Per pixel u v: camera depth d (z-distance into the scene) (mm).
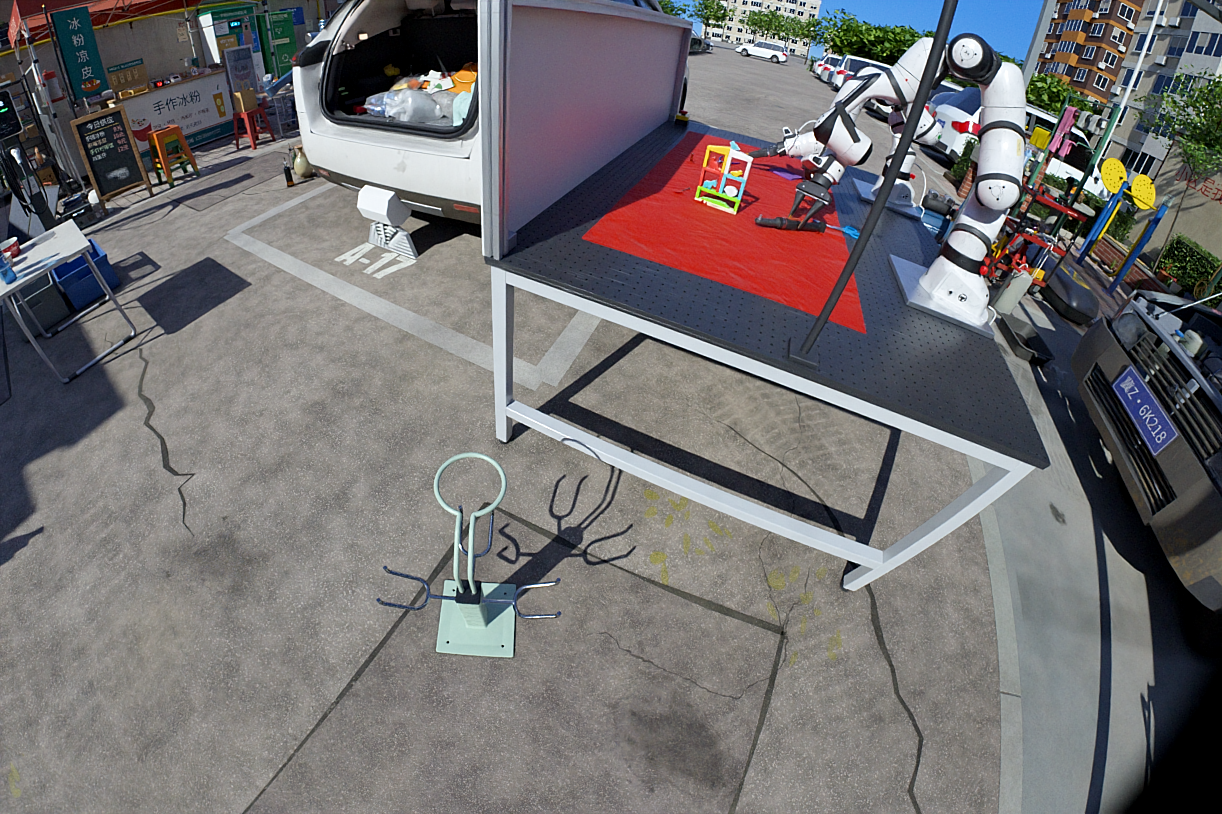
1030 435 520
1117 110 1768
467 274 2232
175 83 3882
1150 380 855
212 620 844
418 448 1382
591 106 1197
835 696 720
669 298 845
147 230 2655
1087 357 1161
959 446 578
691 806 569
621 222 1112
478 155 1774
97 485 1083
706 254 996
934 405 602
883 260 1041
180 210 2928
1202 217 1872
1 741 372
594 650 891
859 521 1126
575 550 1117
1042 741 416
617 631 929
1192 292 1929
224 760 574
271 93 3653
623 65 1318
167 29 6161
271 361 1662
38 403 1304
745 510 990
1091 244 2888
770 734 678
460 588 736
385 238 2383
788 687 764
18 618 650
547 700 791
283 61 8193
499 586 1022
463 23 2248
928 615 832
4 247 1308
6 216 3127
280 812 511
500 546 1122
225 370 1599
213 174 3600
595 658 874
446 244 2481
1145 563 655
